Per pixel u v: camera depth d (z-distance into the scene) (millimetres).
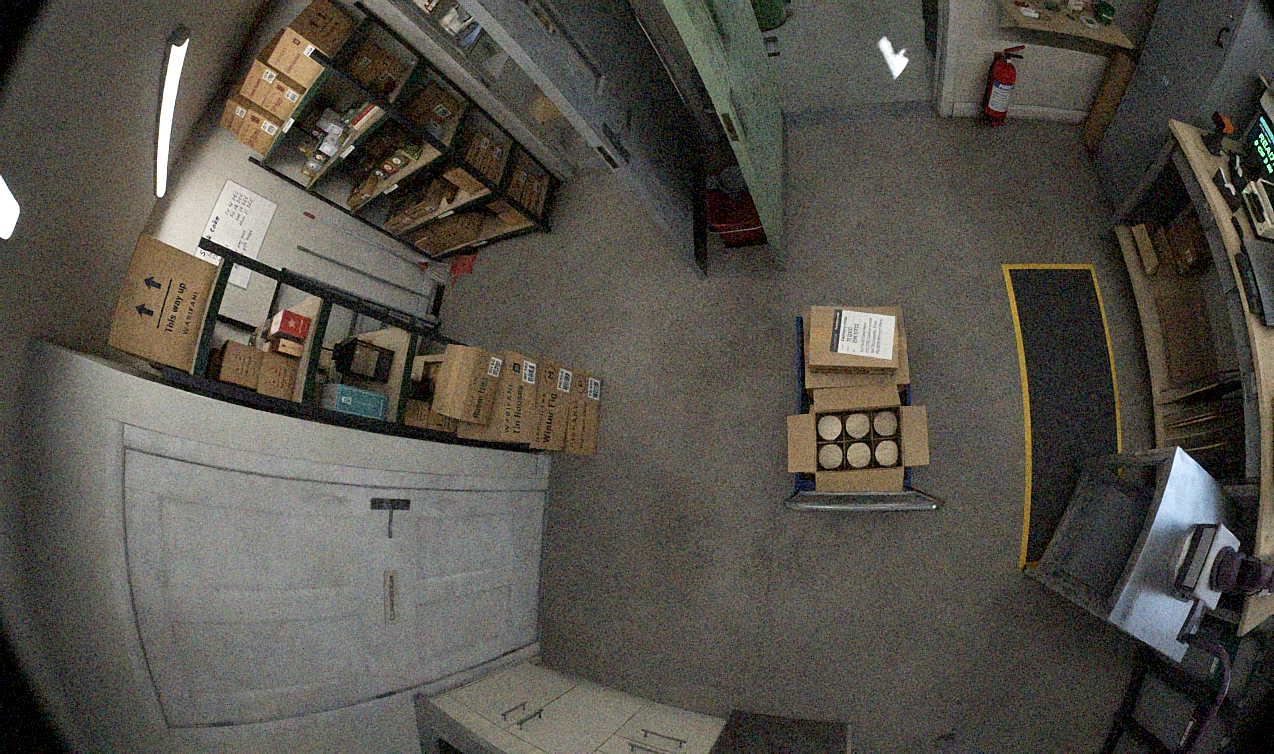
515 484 1950
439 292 3151
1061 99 1205
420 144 2046
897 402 1174
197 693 379
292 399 1086
